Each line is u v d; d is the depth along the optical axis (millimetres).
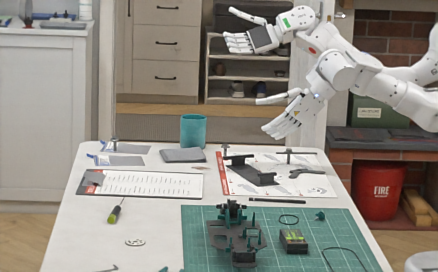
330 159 4500
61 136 4502
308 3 4353
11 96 4444
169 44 6793
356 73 2676
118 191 2557
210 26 7249
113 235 2252
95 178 2619
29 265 3999
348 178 4528
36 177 4543
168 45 6838
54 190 4555
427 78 3066
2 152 4504
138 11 6769
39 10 4769
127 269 2061
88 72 4613
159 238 2247
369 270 2107
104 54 4827
